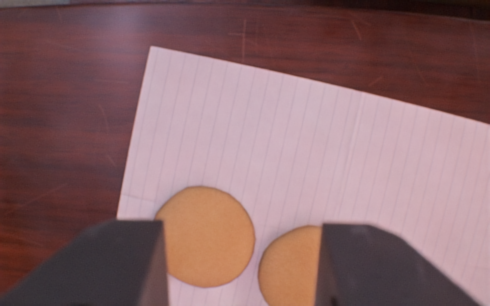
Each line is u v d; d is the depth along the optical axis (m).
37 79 0.275
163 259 0.098
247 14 0.271
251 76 0.273
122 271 0.082
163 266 0.098
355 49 0.273
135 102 0.275
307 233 0.272
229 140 0.276
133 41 0.273
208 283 0.274
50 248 0.282
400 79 0.274
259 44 0.273
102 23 0.272
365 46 0.272
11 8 0.272
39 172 0.279
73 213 0.280
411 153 0.276
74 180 0.279
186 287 0.283
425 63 0.273
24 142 0.277
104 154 0.278
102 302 0.074
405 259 0.087
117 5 0.271
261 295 0.283
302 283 0.273
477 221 0.279
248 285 0.282
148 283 0.082
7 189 0.280
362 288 0.079
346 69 0.273
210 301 0.283
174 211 0.271
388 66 0.273
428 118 0.275
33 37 0.273
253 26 0.272
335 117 0.275
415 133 0.275
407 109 0.274
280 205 0.279
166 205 0.272
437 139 0.275
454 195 0.278
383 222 0.279
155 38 0.273
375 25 0.271
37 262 0.283
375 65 0.273
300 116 0.275
